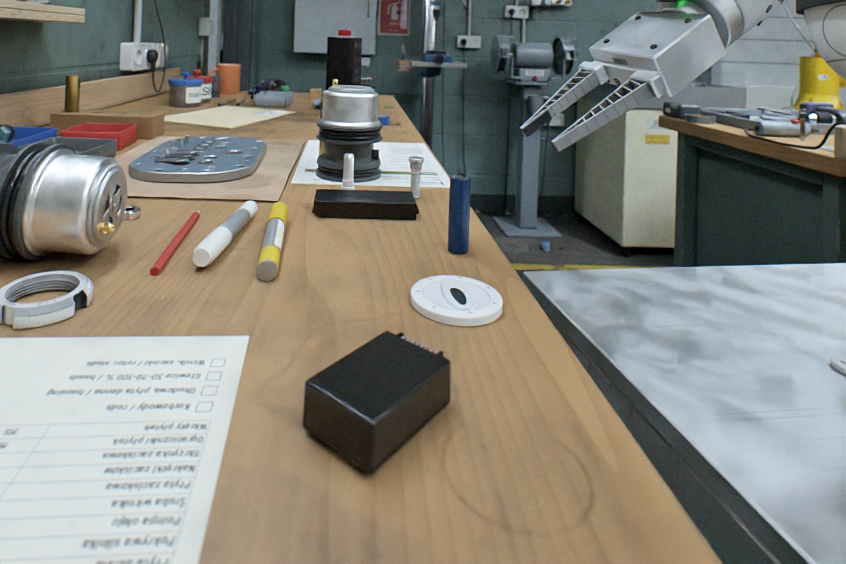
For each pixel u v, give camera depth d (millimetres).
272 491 217
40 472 222
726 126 1620
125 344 315
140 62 1481
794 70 3390
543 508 213
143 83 1525
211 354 308
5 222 395
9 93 948
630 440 252
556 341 335
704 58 492
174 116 1184
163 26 1750
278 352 314
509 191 3458
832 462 302
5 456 229
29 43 1025
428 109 3283
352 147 705
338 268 434
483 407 271
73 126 934
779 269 569
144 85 1533
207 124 1094
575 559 192
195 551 190
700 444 312
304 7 3314
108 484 217
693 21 495
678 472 326
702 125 1628
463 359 313
